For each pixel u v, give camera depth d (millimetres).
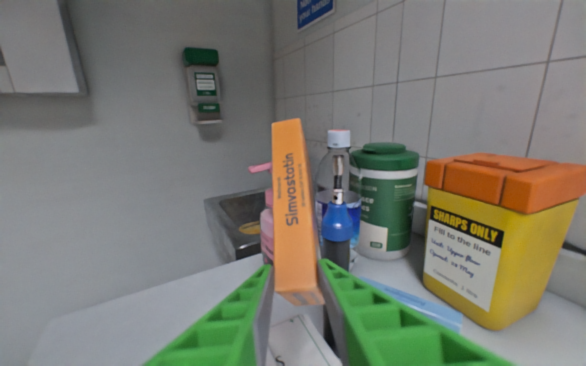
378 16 539
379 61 555
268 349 213
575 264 308
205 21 867
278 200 132
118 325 308
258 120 1040
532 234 237
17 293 790
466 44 403
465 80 412
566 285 318
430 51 454
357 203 359
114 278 914
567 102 316
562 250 324
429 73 462
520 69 350
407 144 526
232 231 645
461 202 278
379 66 557
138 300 349
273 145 156
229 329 59
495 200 247
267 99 1038
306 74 812
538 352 255
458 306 305
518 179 227
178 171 936
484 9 375
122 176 854
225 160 1011
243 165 1053
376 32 550
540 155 346
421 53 469
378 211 393
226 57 926
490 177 248
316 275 108
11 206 738
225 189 1039
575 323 286
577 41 300
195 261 1048
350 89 647
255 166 342
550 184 225
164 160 905
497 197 245
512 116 366
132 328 303
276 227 124
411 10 473
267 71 1011
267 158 1098
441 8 427
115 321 314
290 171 142
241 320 60
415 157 376
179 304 339
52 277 824
